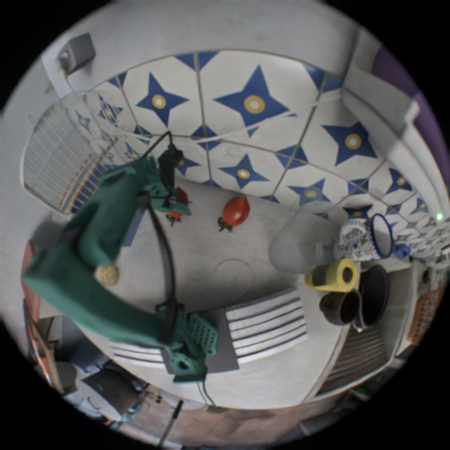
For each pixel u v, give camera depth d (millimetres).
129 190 101
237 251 298
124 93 157
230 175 304
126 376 442
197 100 161
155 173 179
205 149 254
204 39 76
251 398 128
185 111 183
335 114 105
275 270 275
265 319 201
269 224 320
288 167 226
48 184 217
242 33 61
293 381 140
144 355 166
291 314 199
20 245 117
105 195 90
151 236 319
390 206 157
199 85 141
